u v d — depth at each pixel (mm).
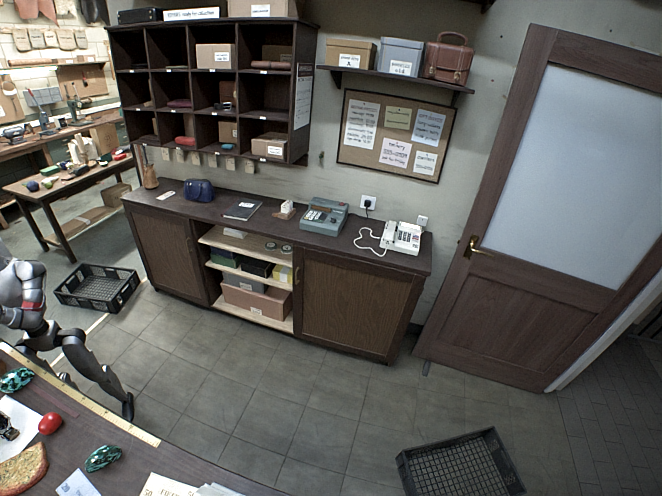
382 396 1765
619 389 1842
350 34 1233
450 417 1664
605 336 1425
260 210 1719
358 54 1114
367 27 1198
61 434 585
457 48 1040
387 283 1526
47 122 2839
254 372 1801
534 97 990
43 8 2558
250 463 1333
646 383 1888
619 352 2161
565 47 855
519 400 1772
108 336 1804
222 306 2098
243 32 1137
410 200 1655
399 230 1606
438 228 1706
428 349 1952
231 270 1870
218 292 2145
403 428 1592
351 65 1146
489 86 1211
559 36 844
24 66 2544
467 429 1598
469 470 1387
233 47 1185
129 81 1431
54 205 3145
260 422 1532
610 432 1558
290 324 2052
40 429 551
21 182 2051
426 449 1440
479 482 1328
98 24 3345
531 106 1012
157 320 2005
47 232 2667
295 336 1982
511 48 1091
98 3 3142
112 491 517
